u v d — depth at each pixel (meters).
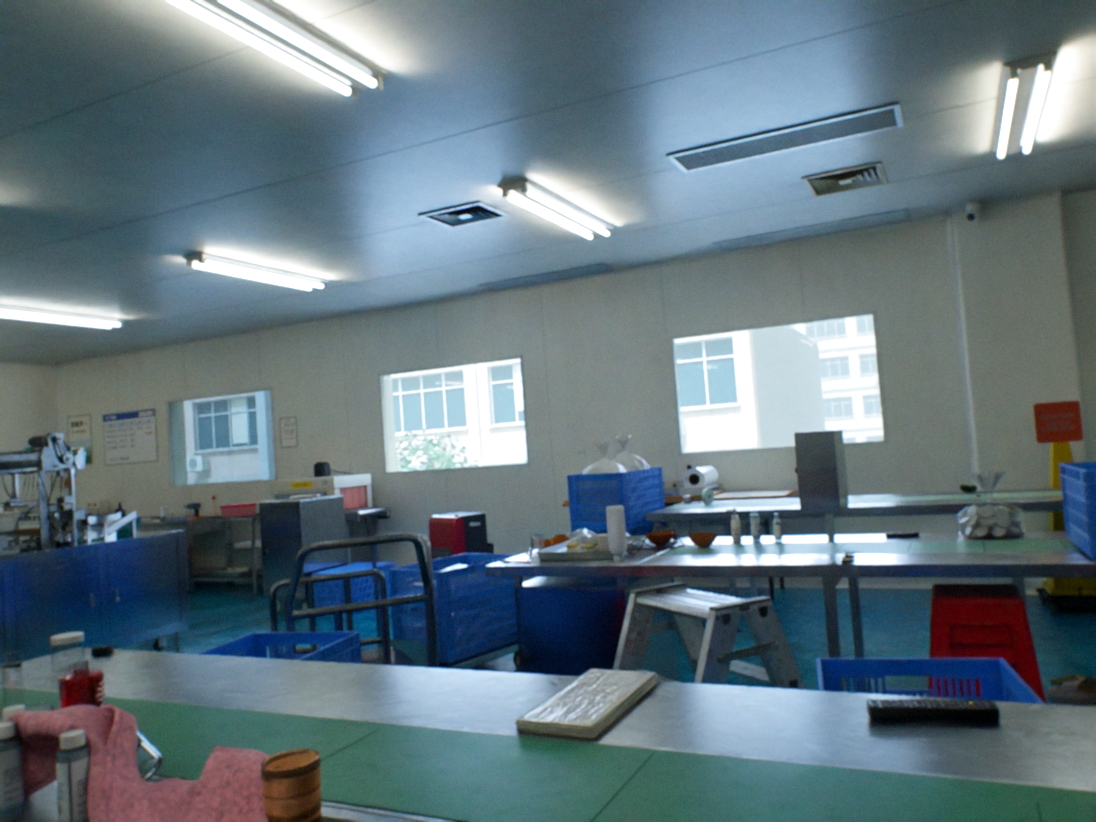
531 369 7.725
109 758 1.164
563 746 1.323
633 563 3.263
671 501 6.540
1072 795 1.029
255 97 3.413
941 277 6.239
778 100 3.834
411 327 8.312
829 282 6.586
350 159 4.191
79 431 10.474
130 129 3.638
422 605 4.497
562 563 3.406
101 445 10.301
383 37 3.002
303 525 7.070
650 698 1.544
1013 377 5.861
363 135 3.894
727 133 4.208
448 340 8.121
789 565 2.967
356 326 8.610
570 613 3.456
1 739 1.208
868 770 1.148
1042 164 5.123
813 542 3.484
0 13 2.675
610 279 7.392
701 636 2.750
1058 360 5.744
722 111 3.917
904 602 5.805
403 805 1.143
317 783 1.089
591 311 7.469
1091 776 1.083
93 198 4.495
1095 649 4.345
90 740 1.149
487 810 1.108
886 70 3.593
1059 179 5.483
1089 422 5.823
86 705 1.233
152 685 1.904
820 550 3.250
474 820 1.080
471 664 4.452
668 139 4.232
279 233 5.428
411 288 7.504
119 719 1.230
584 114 3.834
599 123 3.955
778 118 4.056
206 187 4.450
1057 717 1.300
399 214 5.198
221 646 2.825
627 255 6.802
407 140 3.994
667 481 7.003
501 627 4.712
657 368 7.195
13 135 3.613
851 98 3.873
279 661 2.049
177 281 6.572
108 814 1.100
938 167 5.031
